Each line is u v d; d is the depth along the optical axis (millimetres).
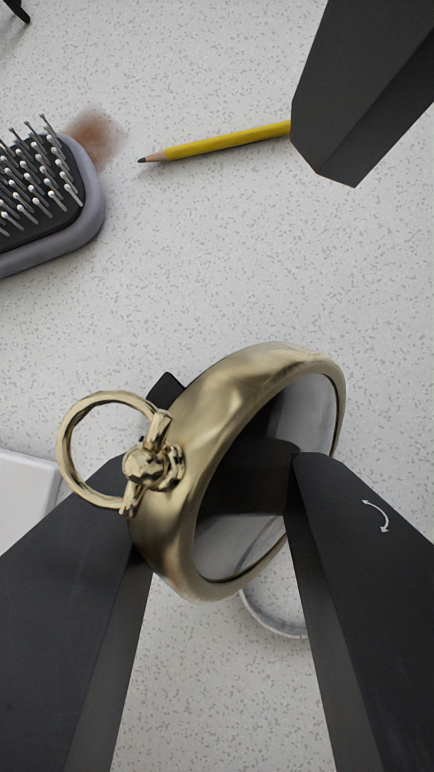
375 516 77
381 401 193
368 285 198
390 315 196
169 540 60
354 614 57
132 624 70
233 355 76
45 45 230
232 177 211
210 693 190
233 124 213
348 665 51
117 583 62
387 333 195
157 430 52
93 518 77
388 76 58
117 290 213
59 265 217
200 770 187
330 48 62
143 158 211
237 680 189
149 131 218
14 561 67
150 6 225
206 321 206
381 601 59
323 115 66
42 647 53
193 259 209
